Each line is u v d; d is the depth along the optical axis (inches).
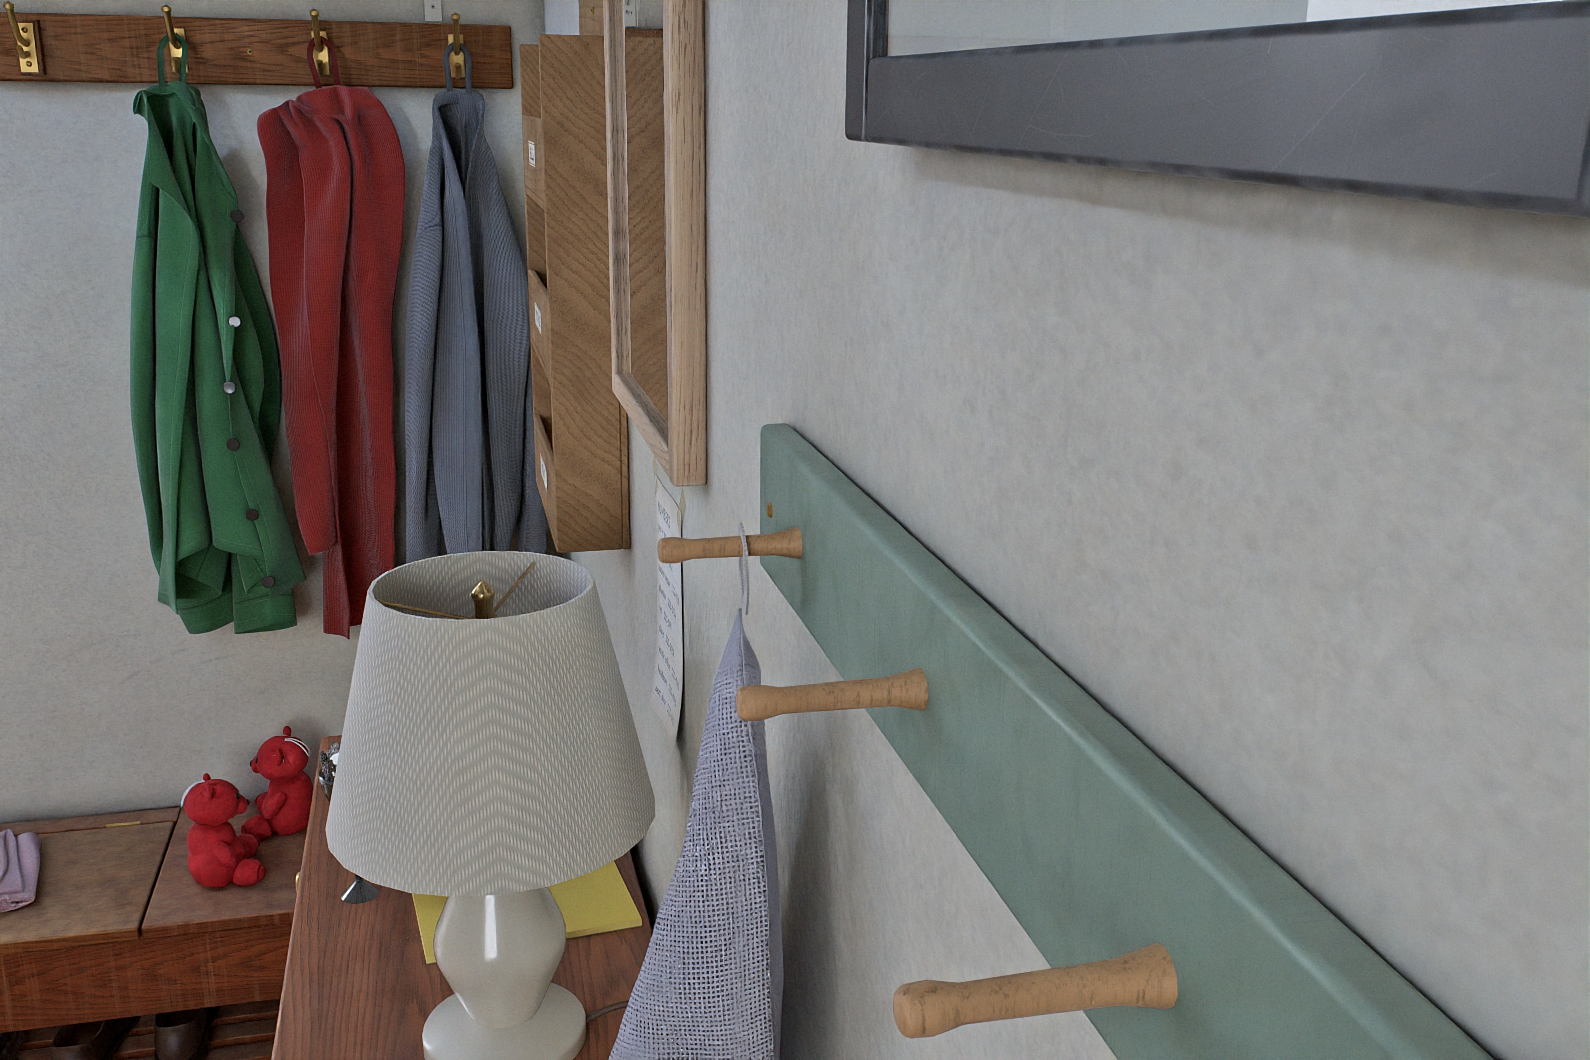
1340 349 11.97
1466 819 10.78
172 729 91.83
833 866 29.46
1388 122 9.67
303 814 89.11
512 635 41.49
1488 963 10.64
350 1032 48.95
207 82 81.61
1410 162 9.48
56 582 87.69
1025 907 17.50
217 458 81.69
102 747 91.07
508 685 41.51
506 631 41.42
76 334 84.18
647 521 53.84
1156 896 14.16
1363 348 11.67
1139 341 15.38
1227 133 11.62
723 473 38.68
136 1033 89.08
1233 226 13.46
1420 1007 11.02
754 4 32.05
